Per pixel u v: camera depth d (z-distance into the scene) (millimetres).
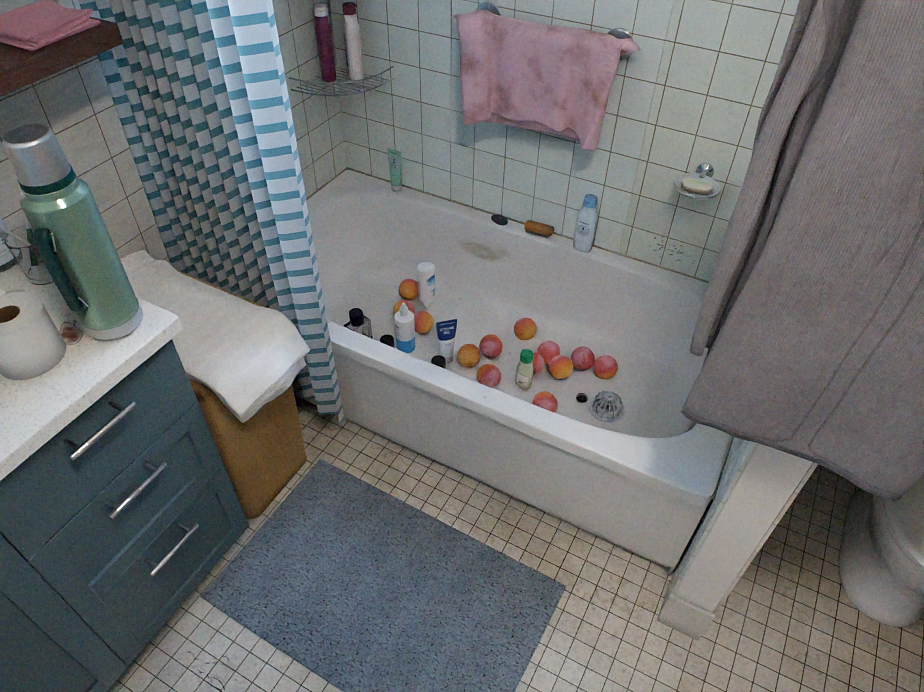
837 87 687
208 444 1451
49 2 1253
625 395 2023
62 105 1397
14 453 991
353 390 1916
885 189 723
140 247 1717
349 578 1728
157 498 1374
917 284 782
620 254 2066
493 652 1600
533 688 1548
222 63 1226
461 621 1653
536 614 1667
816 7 652
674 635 1638
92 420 1138
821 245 800
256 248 1557
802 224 794
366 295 2333
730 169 1733
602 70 1630
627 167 1874
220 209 1524
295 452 1897
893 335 833
